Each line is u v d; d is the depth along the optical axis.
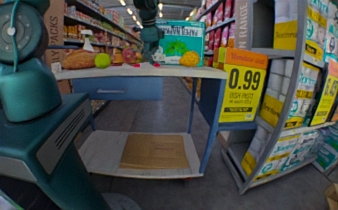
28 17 0.118
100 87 0.491
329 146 0.596
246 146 1.040
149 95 0.513
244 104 0.646
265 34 0.711
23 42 0.128
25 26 0.120
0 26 0.086
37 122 0.167
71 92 1.269
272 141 0.517
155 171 0.757
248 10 0.659
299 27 0.303
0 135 0.108
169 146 0.980
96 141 0.996
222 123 0.682
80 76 0.471
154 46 0.523
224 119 0.678
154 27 0.430
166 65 0.626
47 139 0.151
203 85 0.828
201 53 0.626
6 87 0.120
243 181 0.767
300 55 0.334
